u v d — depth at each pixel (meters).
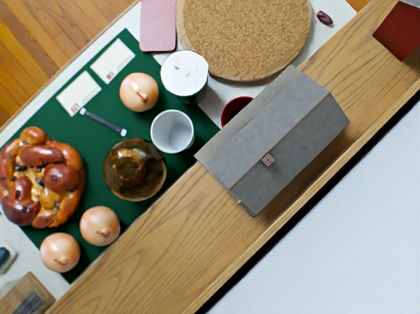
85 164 0.878
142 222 0.624
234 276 0.698
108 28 0.909
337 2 0.983
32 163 0.805
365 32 0.693
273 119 0.593
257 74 0.910
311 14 0.940
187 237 0.631
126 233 0.619
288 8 0.930
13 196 0.789
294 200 0.629
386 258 0.244
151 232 0.625
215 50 0.902
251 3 0.920
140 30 0.899
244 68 0.907
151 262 0.621
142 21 0.901
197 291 0.627
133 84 0.832
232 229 0.641
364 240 0.306
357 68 0.686
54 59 1.698
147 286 0.617
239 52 0.909
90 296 0.604
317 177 0.639
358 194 0.457
